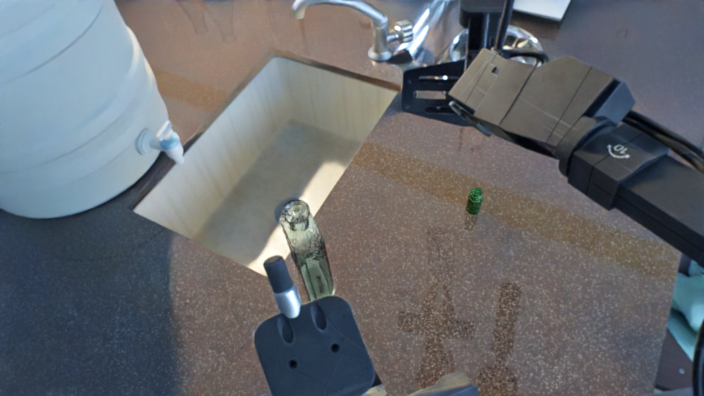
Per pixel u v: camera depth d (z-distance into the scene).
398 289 0.729
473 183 0.828
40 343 0.724
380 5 1.133
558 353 0.658
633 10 1.054
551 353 0.659
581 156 0.314
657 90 0.916
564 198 0.797
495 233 0.770
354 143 1.183
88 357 0.706
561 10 1.026
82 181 0.801
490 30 0.466
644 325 0.670
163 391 0.670
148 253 0.799
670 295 0.691
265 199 1.116
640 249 0.735
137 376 0.685
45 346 0.721
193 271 0.773
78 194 0.815
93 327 0.732
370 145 0.893
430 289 0.725
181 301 0.745
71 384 0.685
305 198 1.110
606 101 0.320
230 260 0.779
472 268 0.739
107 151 0.791
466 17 0.464
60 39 0.651
